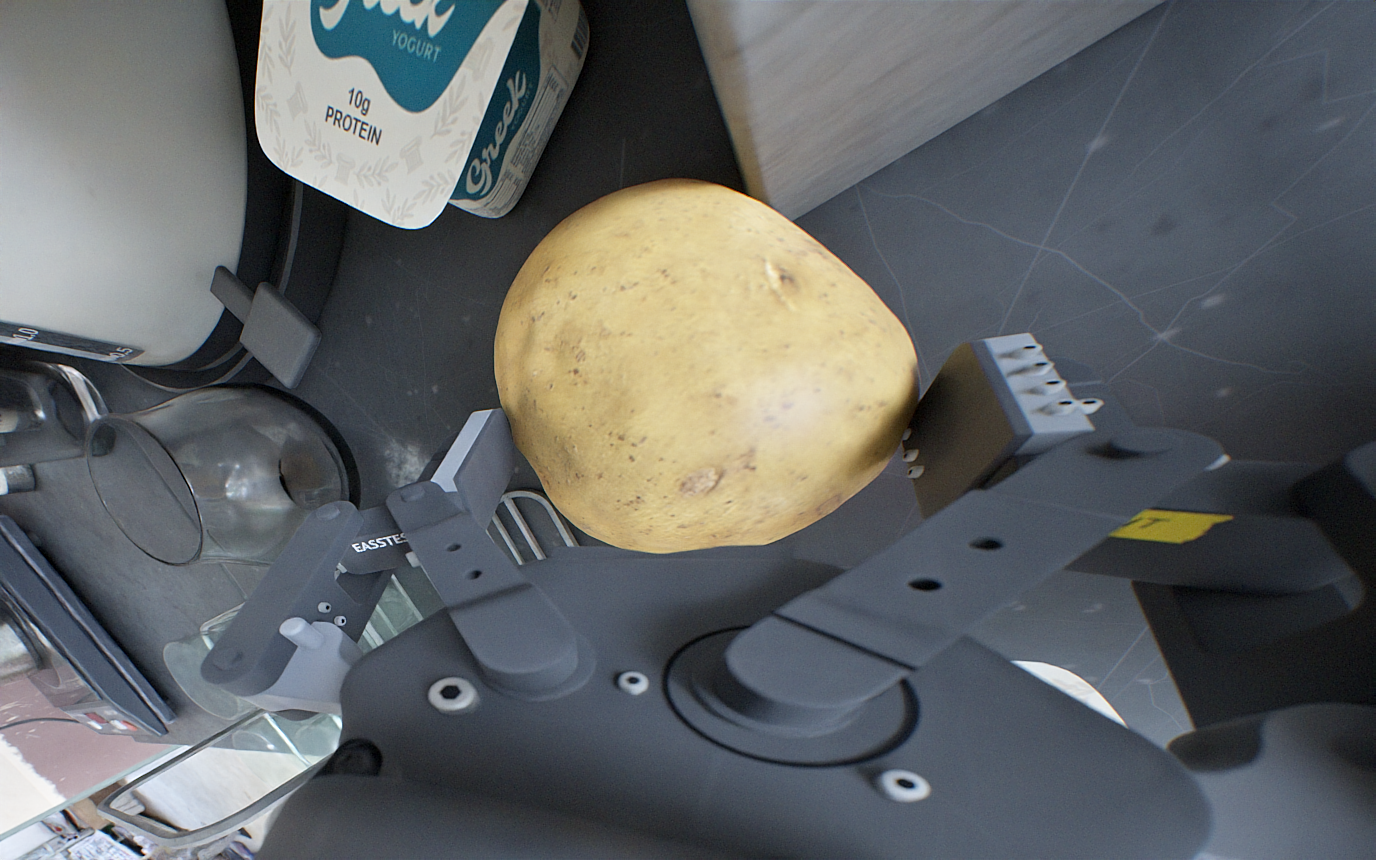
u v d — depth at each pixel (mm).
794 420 79
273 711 90
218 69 122
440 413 179
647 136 113
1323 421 87
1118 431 56
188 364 202
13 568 470
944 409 79
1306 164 76
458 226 143
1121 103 81
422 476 108
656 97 108
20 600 470
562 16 95
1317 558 50
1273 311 84
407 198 106
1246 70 74
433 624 72
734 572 61
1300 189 77
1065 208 89
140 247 138
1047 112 85
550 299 93
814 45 58
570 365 94
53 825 6635
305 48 100
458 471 98
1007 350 71
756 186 86
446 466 100
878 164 93
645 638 59
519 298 101
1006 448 63
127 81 112
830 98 69
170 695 557
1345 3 69
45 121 108
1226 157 79
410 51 91
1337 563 50
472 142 94
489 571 67
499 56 85
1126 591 111
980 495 51
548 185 127
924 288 103
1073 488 53
